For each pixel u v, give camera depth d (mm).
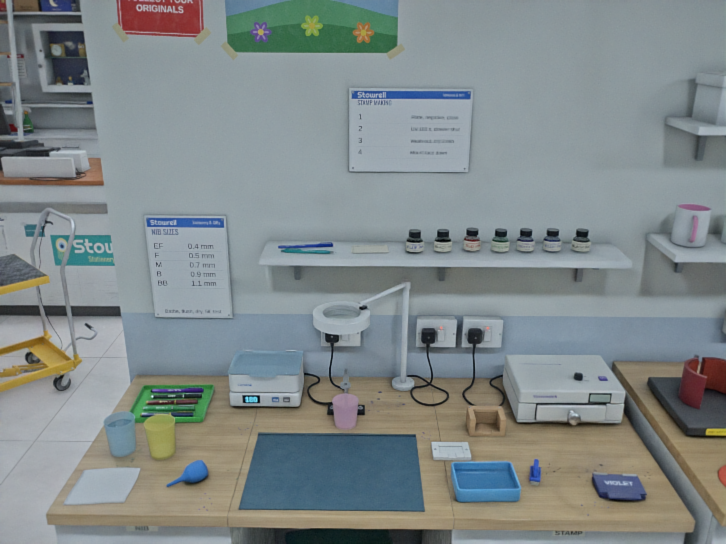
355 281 1864
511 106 1692
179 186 1774
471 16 1618
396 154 1729
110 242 4070
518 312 1892
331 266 1849
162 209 1797
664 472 1601
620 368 1897
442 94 1675
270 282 1868
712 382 1710
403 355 1879
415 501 1451
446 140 1715
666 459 1591
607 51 1643
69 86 5766
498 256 1707
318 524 1415
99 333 4050
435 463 1582
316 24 1627
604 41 1635
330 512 1422
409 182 1763
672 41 1633
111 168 1759
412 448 1632
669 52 1642
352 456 1601
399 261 1682
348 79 1673
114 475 1532
